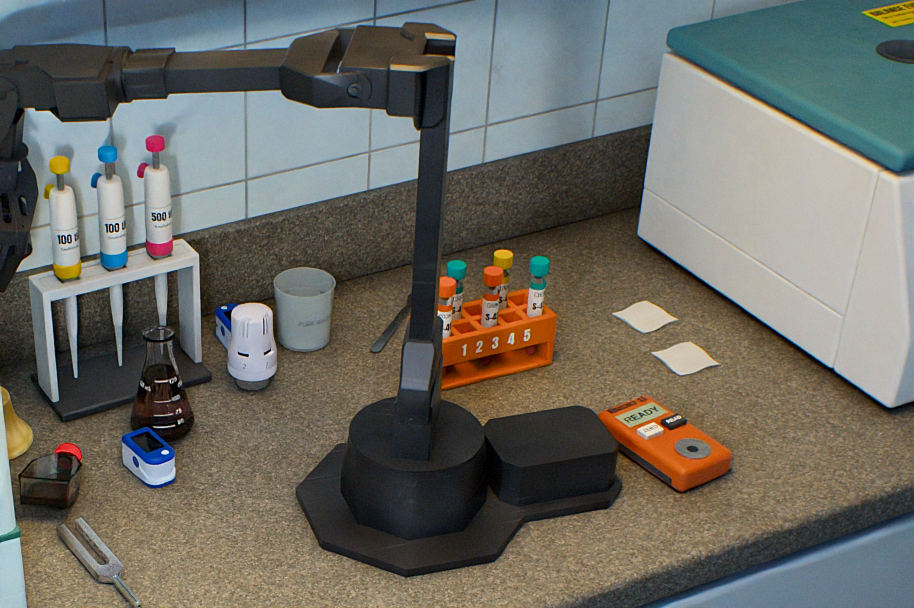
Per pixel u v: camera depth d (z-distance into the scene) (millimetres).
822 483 1613
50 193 1620
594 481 1582
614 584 1502
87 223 1774
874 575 1694
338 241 1906
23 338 1795
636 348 1814
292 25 1751
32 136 1692
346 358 1808
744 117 1771
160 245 1692
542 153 1973
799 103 1693
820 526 1585
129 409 1736
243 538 1560
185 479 1636
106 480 1637
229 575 1517
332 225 1891
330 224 1889
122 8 1658
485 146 1948
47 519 1588
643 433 1627
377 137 1874
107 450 1678
